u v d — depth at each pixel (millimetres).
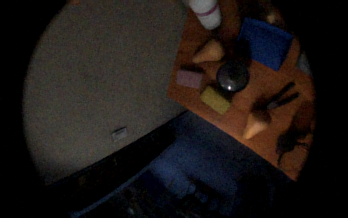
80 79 174
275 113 155
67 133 193
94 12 103
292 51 75
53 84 116
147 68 344
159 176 3554
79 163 269
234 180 1094
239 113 235
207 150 1356
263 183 643
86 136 264
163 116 721
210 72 261
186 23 246
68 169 220
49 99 118
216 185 1406
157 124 715
